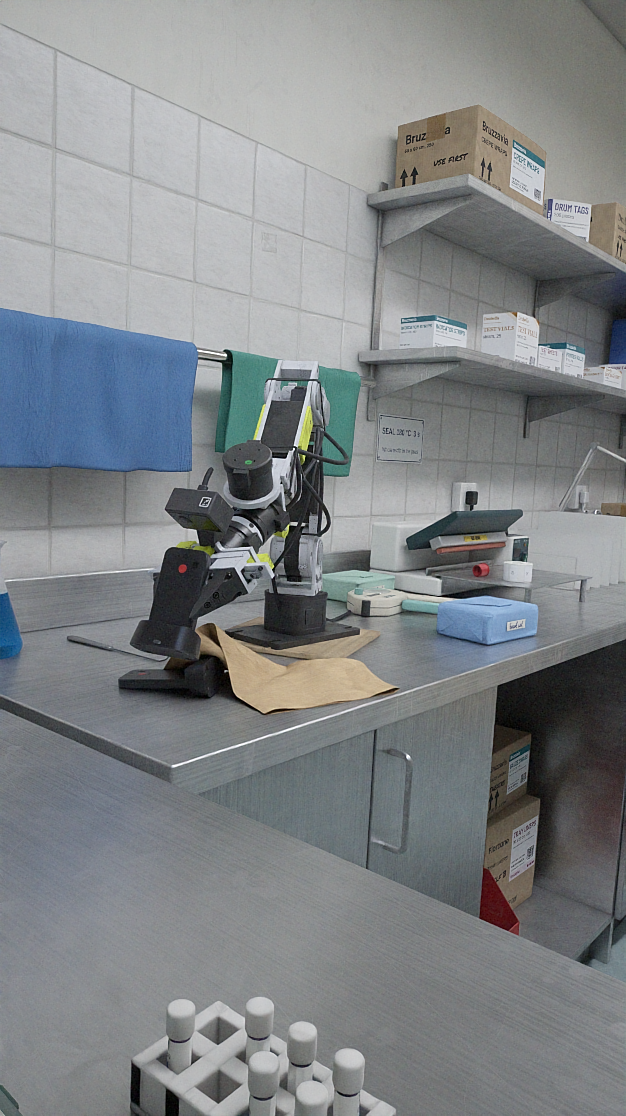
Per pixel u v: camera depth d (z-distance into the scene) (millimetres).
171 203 1535
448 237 2200
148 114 1475
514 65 2396
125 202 1459
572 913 2056
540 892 2151
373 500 2117
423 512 2301
